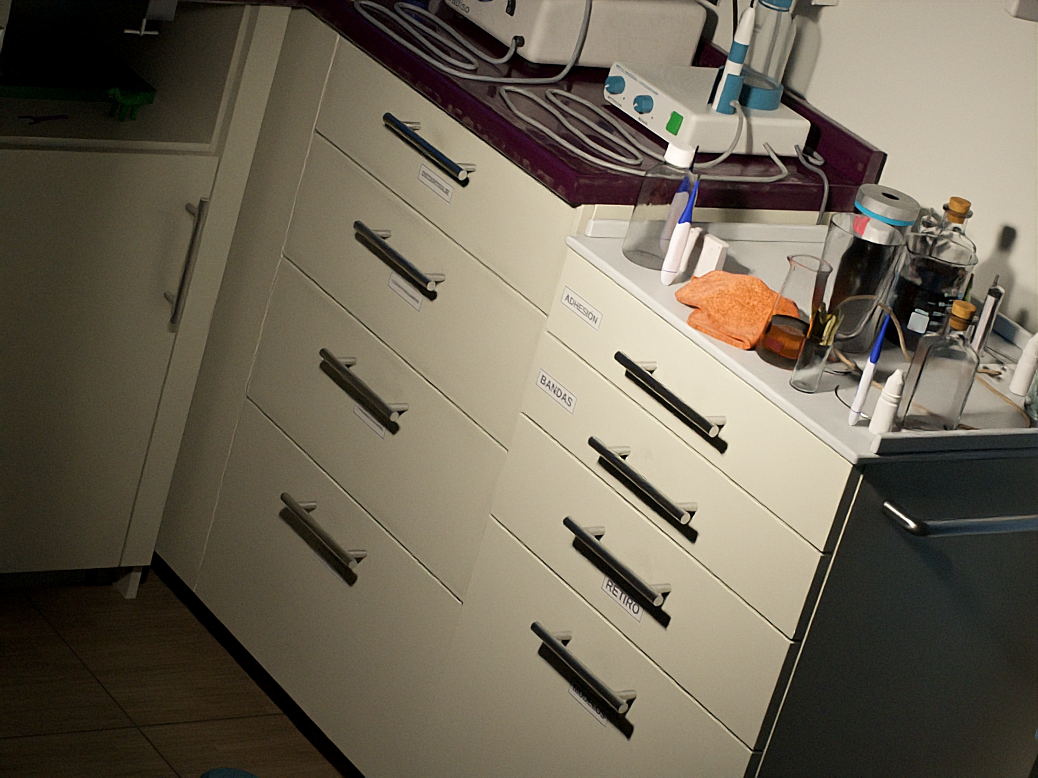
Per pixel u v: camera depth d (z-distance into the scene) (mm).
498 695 3413
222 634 4081
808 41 3709
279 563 3862
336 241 3746
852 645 3081
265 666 3892
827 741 3133
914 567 3078
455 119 3545
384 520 3673
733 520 3090
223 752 3800
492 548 3417
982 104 3477
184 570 4049
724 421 3094
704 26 3863
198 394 4012
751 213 3508
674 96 3524
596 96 3624
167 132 3816
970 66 3491
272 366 3867
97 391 3881
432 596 3596
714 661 3117
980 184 3482
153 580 4167
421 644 3616
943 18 3524
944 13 3522
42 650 3906
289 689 3848
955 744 3264
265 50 3779
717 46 3811
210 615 4117
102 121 3787
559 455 3317
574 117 3521
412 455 3624
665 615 3178
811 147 3657
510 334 3467
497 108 3470
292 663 3841
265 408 3882
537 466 3349
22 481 3881
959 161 3508
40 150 3661
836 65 3670
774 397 3032
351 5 3691
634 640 3219
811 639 3039
